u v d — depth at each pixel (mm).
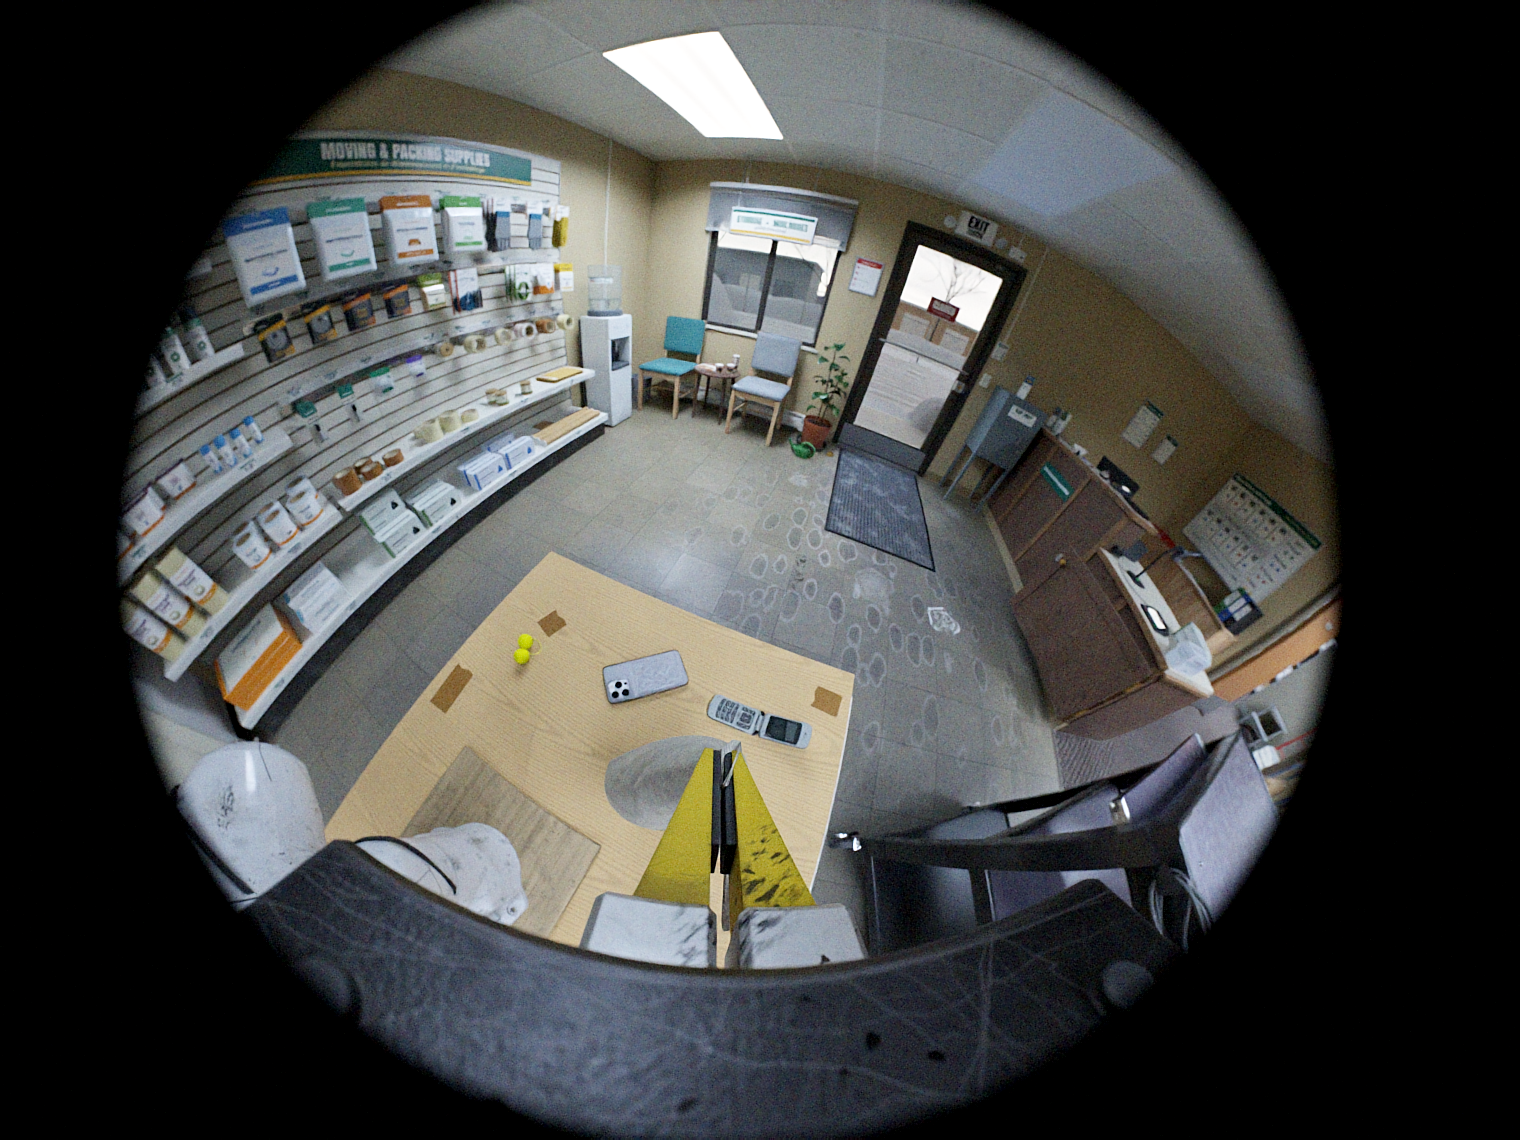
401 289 778
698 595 1554
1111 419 1736
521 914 239
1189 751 250
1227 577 1089
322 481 869
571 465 2163
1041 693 1362
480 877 216
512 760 396
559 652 544
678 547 1757
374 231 577
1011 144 528
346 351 760
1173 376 1188
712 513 2005
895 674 1387
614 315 2008
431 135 470
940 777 1042
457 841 234
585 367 2291
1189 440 1353
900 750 1126
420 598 1227
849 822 915
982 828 743
